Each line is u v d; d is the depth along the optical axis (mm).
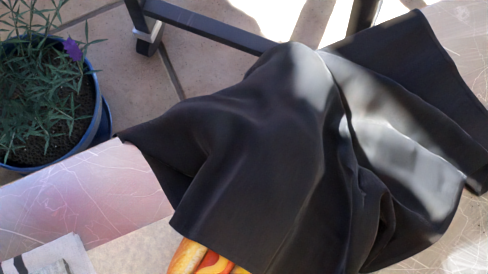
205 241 554
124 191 619
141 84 1527
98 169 623
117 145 627
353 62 630
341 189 605
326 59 627
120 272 603
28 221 616
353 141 620
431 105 608
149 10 1341
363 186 580
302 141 575
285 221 562
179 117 610
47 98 1176
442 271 600
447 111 623
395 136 606
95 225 614
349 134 605
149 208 616
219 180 579
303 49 631
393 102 613
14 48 1248
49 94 1257
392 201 599
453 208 600
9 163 1361
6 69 1266
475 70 632
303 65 621
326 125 616
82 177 622
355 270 580
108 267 604
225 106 607
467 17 642
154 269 603
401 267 601
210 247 552
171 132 616
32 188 622
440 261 601
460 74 632
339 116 617
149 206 616
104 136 1500
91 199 619
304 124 582
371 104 620
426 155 603
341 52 635
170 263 570
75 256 599
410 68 631
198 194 580
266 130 578
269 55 670
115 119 1514
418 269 600
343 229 598
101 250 607
